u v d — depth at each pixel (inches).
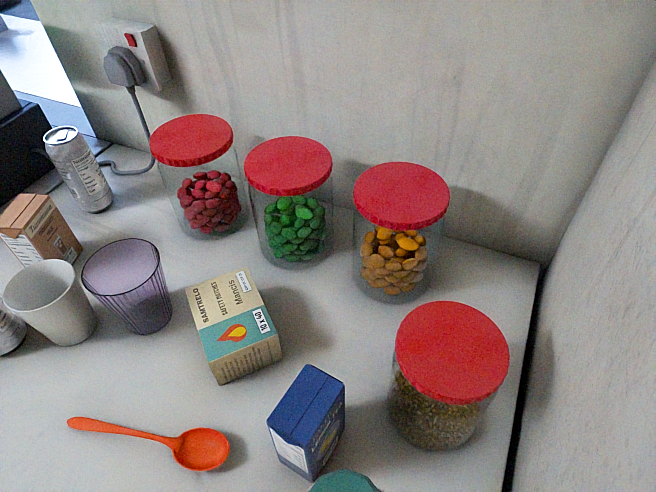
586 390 12.49
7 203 28.83
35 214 22.00
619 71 16.74
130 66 24.39
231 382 20.10
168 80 26.29
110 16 25.14
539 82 18.17
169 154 22.03
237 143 27.98
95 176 26.34
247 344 18.89
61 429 18.84
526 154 20.54
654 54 15.93
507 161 21.18
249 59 23.26
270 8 20.81
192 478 17.43
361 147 24.19
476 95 19.61
